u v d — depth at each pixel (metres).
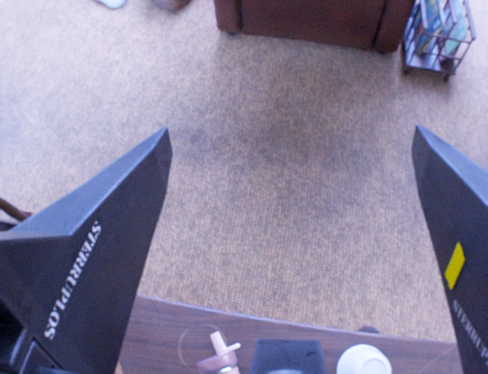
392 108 1.701
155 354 0.534
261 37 1.888
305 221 1.522
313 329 0.538
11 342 0.064
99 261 0.092
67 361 0.080
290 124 1.689
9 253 0.063
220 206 1.561
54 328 0.076
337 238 1.490
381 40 1.684
